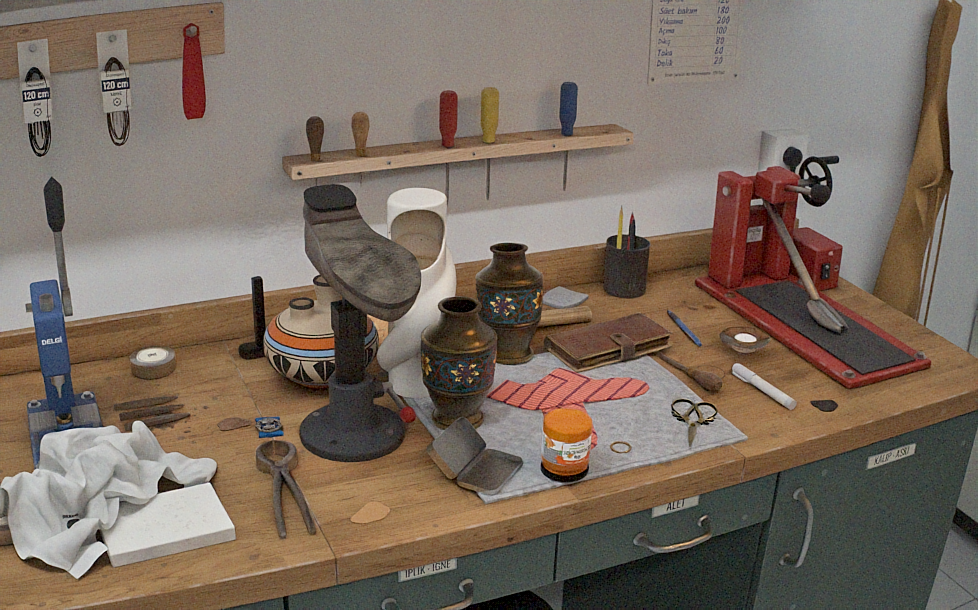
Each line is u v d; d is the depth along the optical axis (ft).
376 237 4.683
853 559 5.908
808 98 7.127
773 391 5.520
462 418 4.993
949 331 8.693
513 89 6.234
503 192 6.465
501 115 6.268
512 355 5.801
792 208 6.662
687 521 5.179
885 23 7.166
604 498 4.754
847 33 7.060
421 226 5.376
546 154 6.484
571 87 6.147
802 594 5.827
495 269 5.691
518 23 6.087
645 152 6.760
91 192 5.474
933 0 7.275
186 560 4.221
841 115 7.303
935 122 7.222
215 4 5.310
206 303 5.912
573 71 6.343
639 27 6.405
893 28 7.213
